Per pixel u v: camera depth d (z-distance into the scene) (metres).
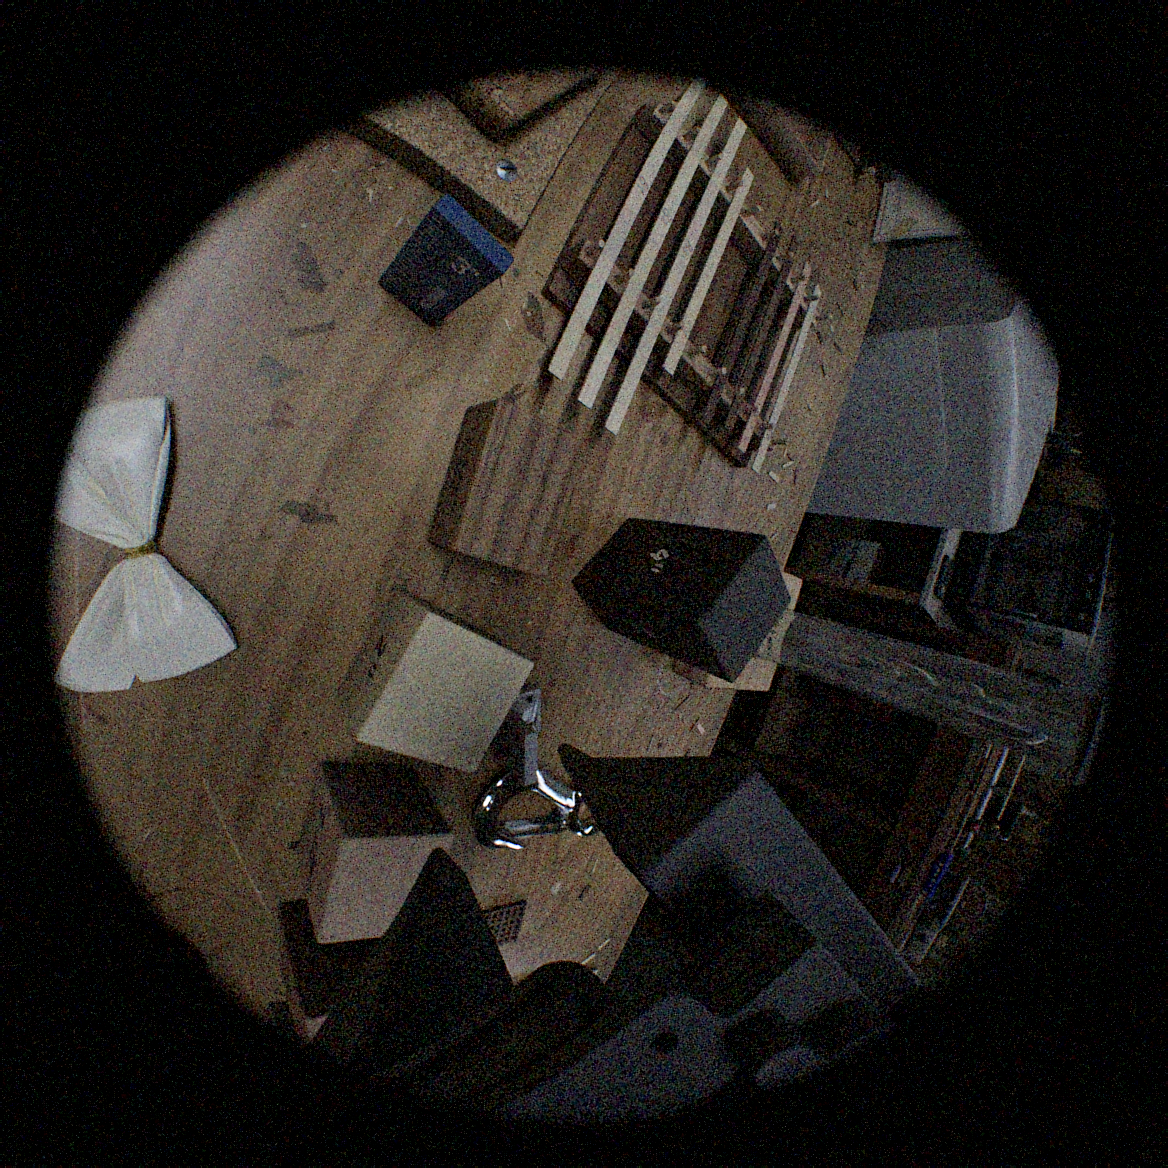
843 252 0.382
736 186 0.248
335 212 0.170
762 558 0.223
